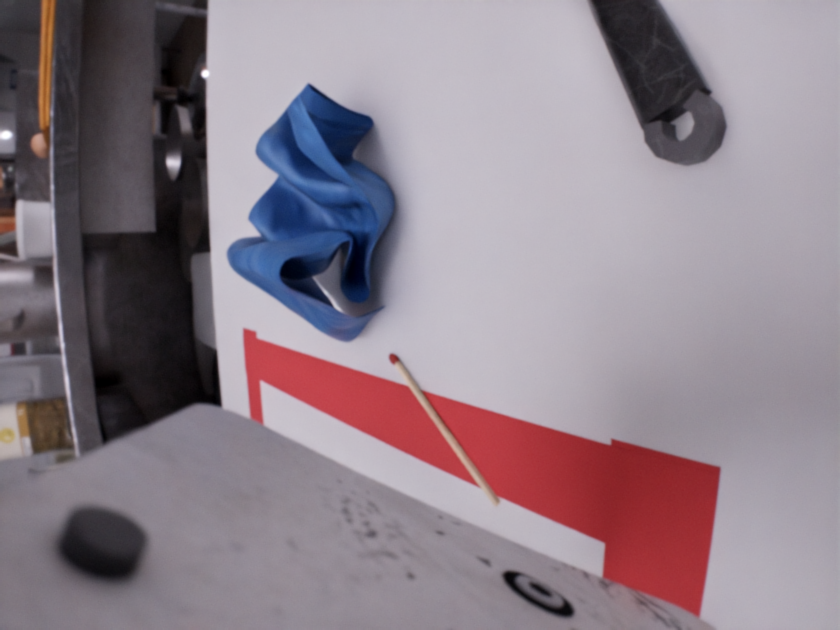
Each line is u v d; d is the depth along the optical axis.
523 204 0.195
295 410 0.389
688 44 0.138
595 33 0.162
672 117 0.142
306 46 0.329
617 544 0.171
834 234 0.114
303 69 0.334
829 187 0.114
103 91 0.702
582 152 0.172
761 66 0.123
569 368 0.184
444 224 0.232
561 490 0.190
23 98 1.094
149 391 1.373
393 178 0.261
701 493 0.146
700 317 0.144
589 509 0.180
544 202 0.187
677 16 0.139
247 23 0.418
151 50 0.741
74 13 0.596
